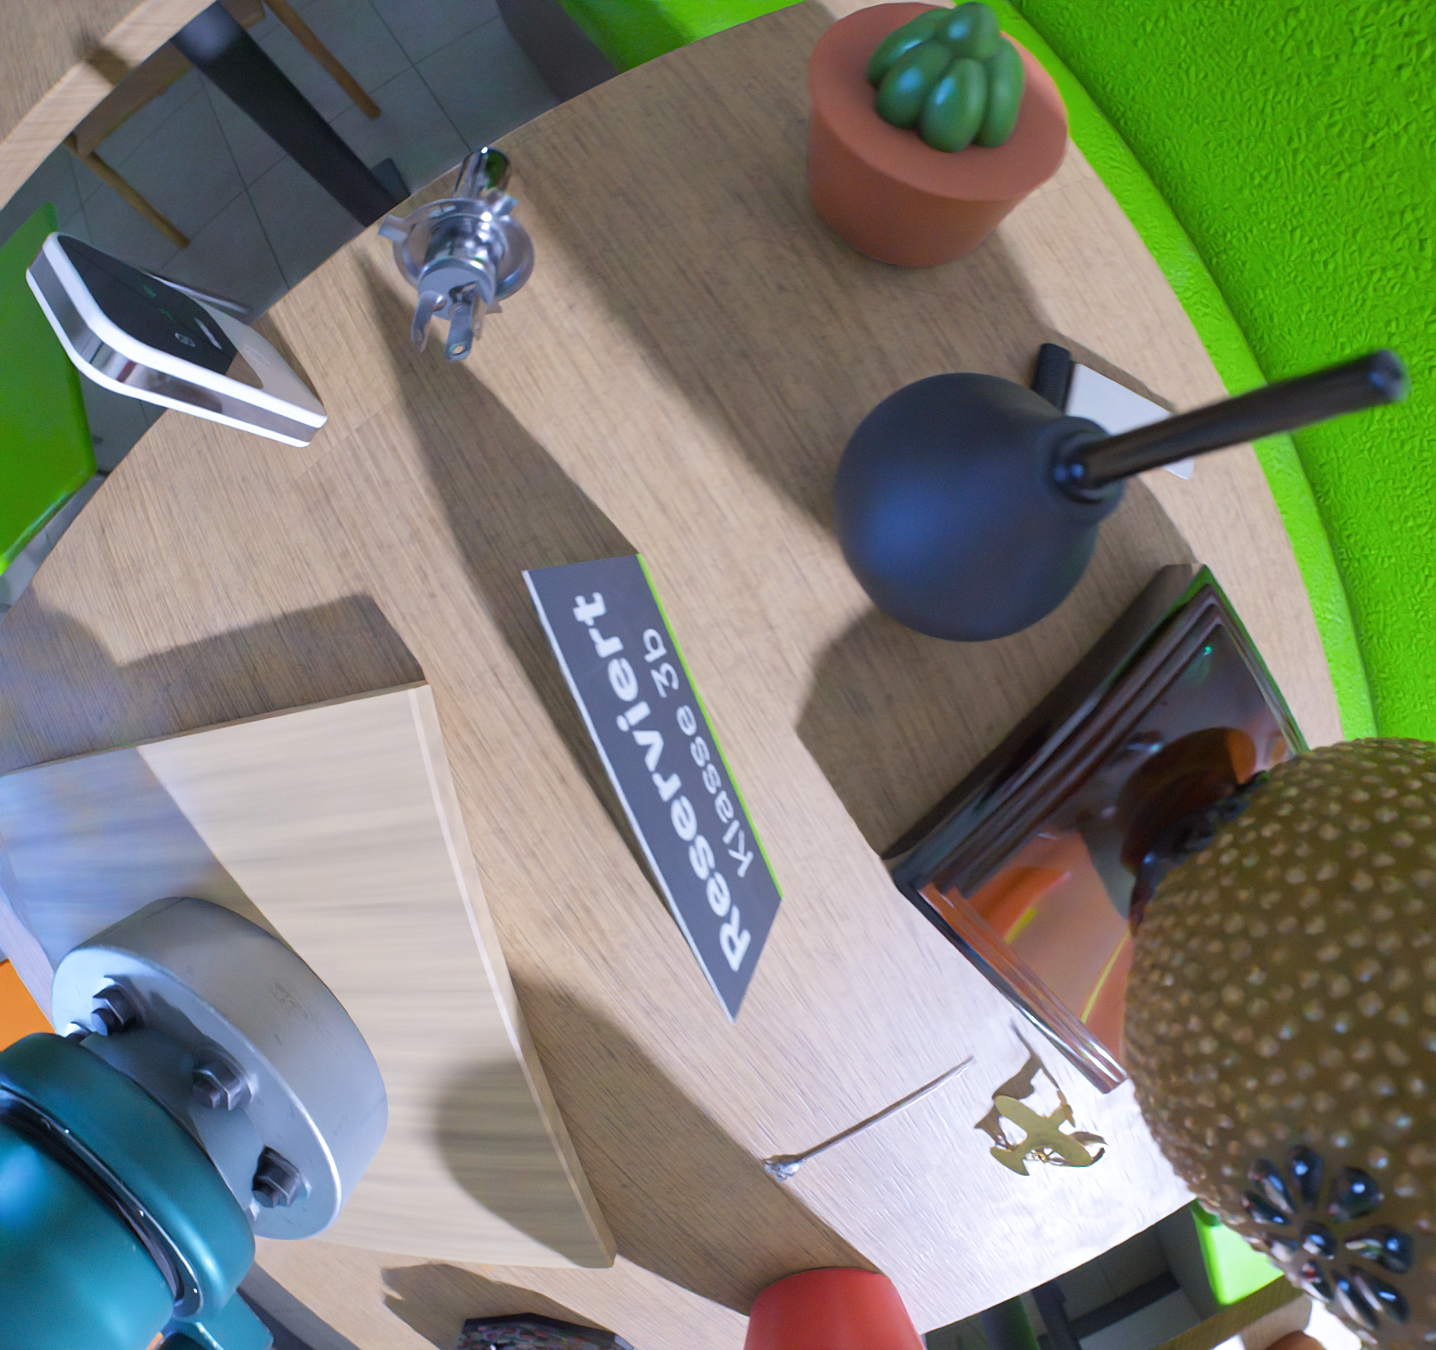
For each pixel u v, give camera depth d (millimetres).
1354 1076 59
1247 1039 80
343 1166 169
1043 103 115
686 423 186
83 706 205
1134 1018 115
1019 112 117
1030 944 172
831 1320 201
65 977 157
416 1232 222
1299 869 85
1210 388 177
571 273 179
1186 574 170
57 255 87
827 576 192
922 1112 220
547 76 776
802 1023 214
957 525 121
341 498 191
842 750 199
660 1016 215
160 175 816
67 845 199
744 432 186
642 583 186
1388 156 216
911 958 210
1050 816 167
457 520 192
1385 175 225
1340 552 446
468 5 768
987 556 121
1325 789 92
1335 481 415
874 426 140
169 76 515
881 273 177
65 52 156
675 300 180
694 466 188
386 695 184
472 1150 211
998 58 96
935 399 130
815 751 200
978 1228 232
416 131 815
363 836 191
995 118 109
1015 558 118
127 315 101
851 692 197
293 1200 161
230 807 192
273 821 192
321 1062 178
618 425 187
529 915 210
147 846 196
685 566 192
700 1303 244
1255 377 427
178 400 121
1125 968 173
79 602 199
